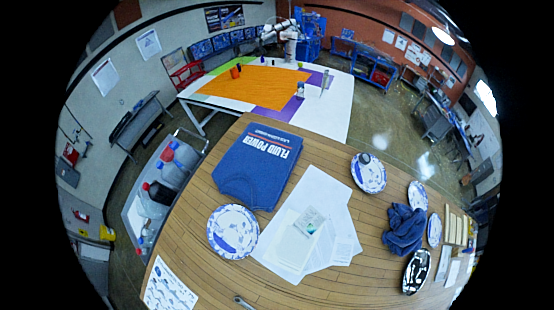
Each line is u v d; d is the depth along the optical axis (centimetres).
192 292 26.1
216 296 27.1
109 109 90.9
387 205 42.6
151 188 40.0
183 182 59.0
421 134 186.4
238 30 277.5
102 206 93.7
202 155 69.7
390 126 192.8
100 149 89.8
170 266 30.6
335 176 51.2
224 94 101.7
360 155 50.3
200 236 39.5
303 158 56.1
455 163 137.3
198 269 32.4
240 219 42.8
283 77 113.8
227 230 40.6
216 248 36.5
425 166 144.1
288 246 38.4
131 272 59.1
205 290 27.8
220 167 48.0
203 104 104.5
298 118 80.8
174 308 18.5
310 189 48.9
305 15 335.5
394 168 51.5
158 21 82.5
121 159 152.0
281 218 43.7
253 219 42.3
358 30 315.6
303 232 40.7
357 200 45.4
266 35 113.9
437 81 221.6
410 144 170.3
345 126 77.1
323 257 35.6
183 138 188.0
